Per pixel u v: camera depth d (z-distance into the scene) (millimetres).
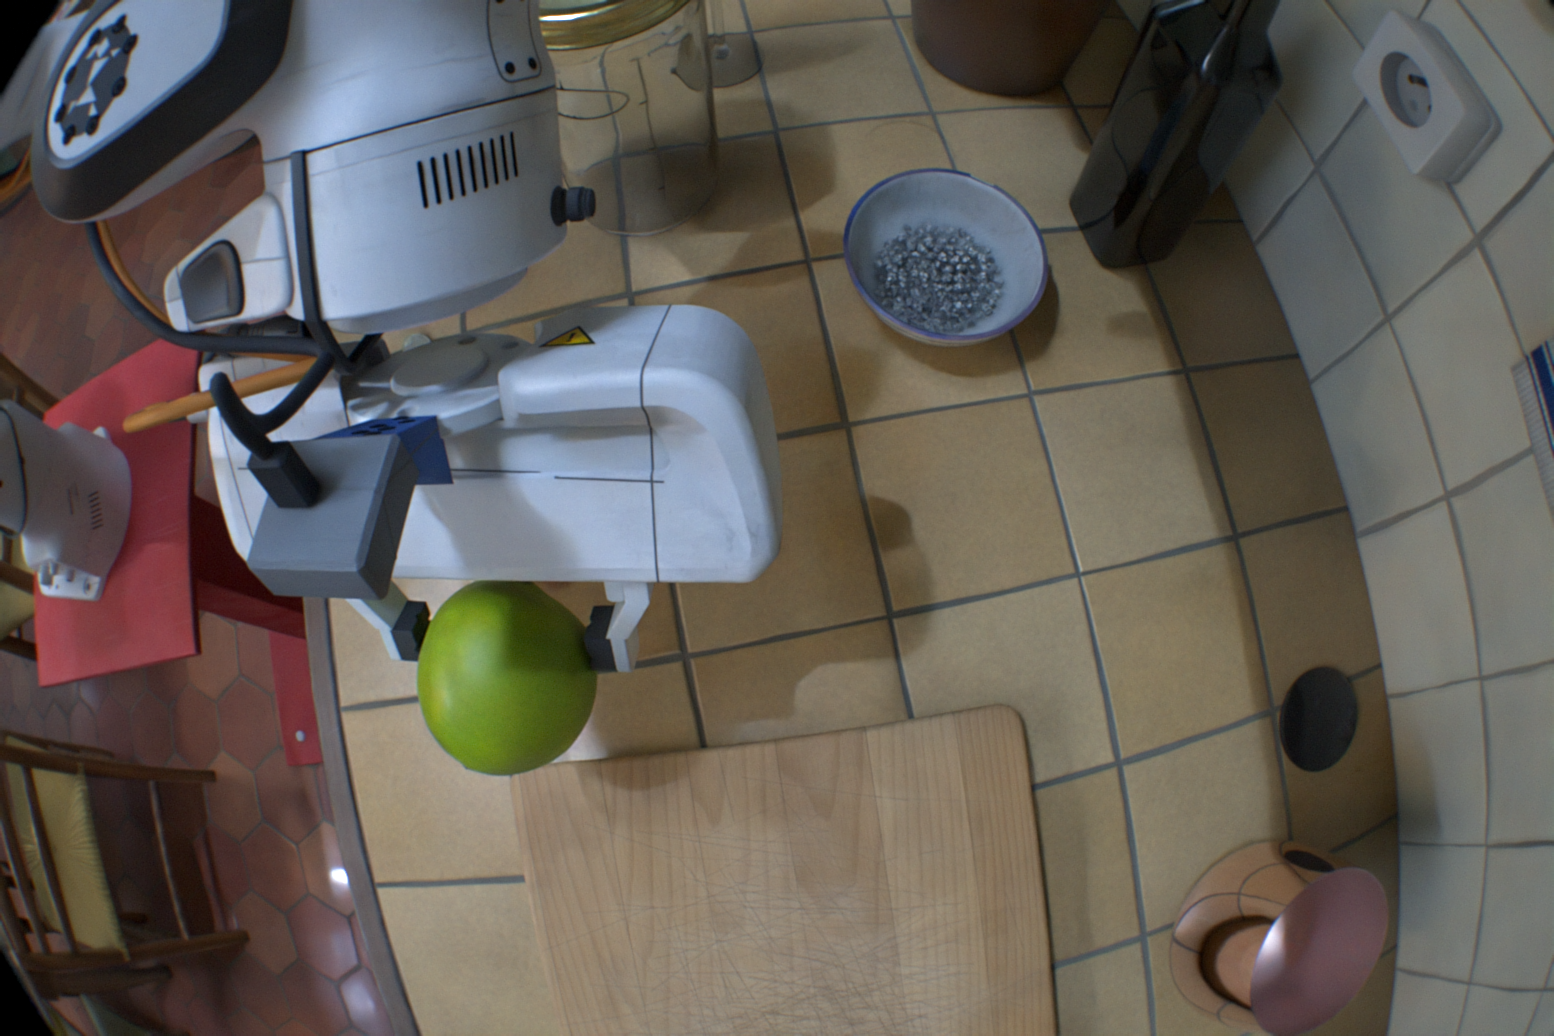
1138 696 425
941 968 372
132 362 652
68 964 538
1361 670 426
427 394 227
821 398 462
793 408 460
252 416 156
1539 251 221
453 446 237
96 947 731
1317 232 414
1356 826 403
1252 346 474
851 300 476
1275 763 414
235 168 1582
